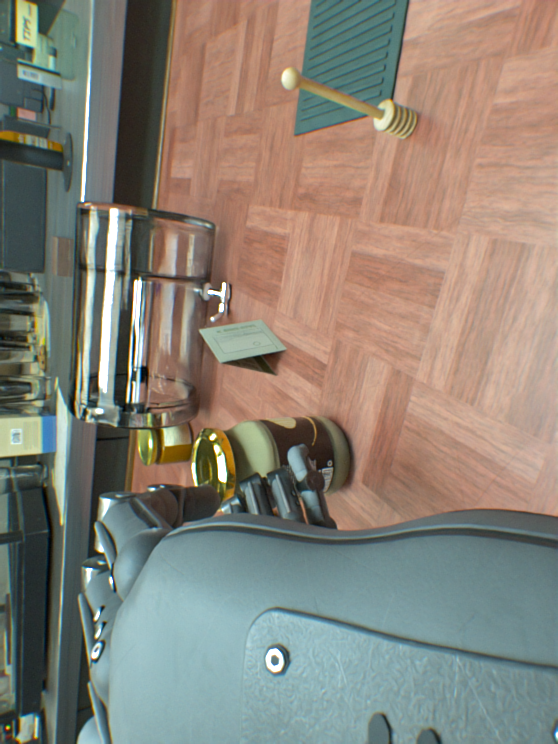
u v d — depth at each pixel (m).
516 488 0.284
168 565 0.074
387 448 0.376
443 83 0.327
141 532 0.086
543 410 0.270
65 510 1.072
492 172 0.296
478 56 0.303
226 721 0.060
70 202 0.965
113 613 0.094
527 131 0.276
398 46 0.358
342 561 0.062
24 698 1.448
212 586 0.067
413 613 0.053
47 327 1.351
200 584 0.068
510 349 0.286
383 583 0.057
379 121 0.343
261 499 0.293
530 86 0.274
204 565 0.070
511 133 0.285
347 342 0.417
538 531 0.056
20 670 1.402
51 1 2.806
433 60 0.334
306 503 0.290
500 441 0.293
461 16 0.314
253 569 0.066
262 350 0.495
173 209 0.803
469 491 0.312
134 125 0.892
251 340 0.509
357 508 0.407
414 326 0.351
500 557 0.053
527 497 0.278
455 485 0.321
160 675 0.067
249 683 0.058
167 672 0.066
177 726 0.064
